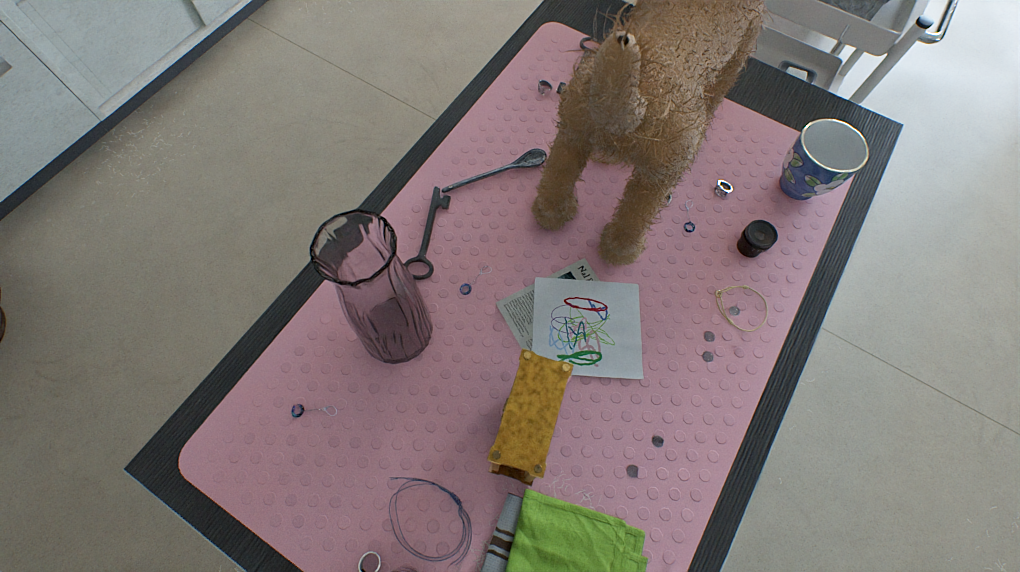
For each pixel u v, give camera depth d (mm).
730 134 717
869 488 1215
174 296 1372
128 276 1393
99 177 1517
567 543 499
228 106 1634
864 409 1290
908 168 1592
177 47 1598
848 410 1288
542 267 629
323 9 1816
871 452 1248
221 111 1625
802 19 775
